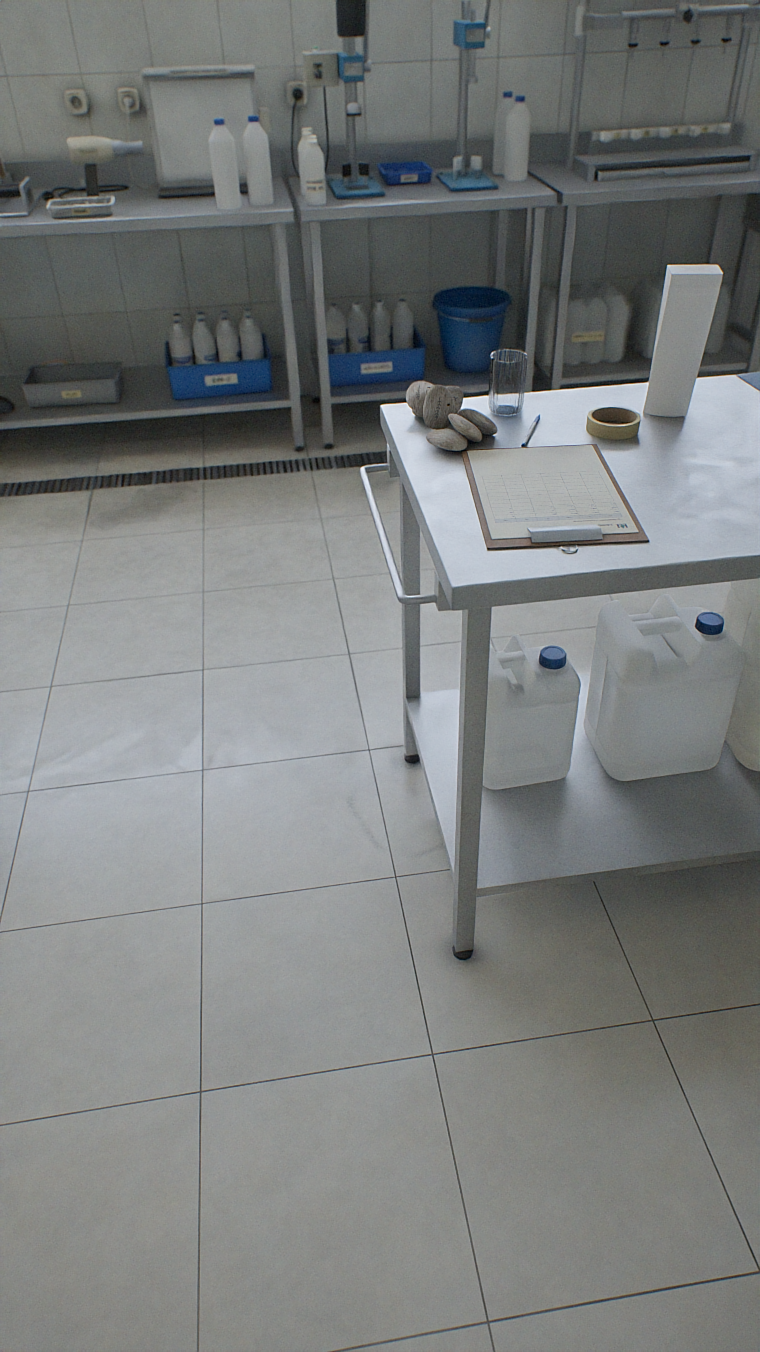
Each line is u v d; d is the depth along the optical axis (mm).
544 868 1699
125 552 3053
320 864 1979
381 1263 1377
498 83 3526
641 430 1622
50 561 3017
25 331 3790
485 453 1553
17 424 3439
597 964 1769
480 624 1315
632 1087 1578
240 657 2576
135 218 3053
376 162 3581
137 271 3719
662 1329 1307
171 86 3207
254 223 3113
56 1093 1595
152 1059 1638
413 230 3784
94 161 3192
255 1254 1391
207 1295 1351
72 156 3158
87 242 3632
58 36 3246
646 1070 1601
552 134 3656
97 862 1999
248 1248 1398
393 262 3845
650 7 3461
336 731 2319
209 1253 1394
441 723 2027
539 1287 1349
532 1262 1374
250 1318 1328
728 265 4067
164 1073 1617
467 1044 1646
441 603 1351
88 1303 1348
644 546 1307
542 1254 1382
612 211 3860
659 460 1525
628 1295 1339
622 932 1825
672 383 1623
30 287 3696
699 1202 1434
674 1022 1671
